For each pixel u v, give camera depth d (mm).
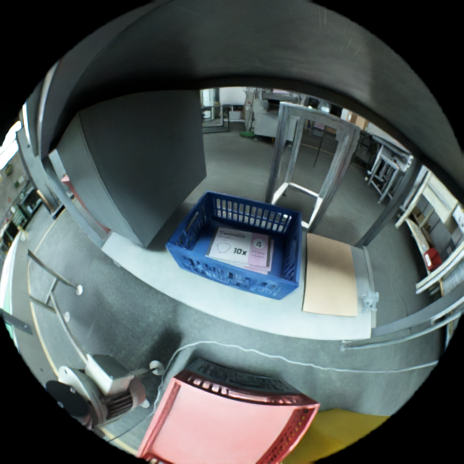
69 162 202
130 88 181
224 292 474
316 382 314
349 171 1875
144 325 518
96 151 164
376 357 275
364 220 1019
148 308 580
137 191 322
